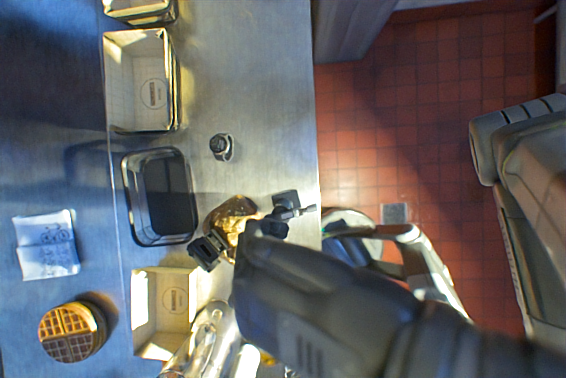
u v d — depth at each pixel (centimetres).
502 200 17.9
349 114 132.8
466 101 126.3
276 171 43.9
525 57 122.2
